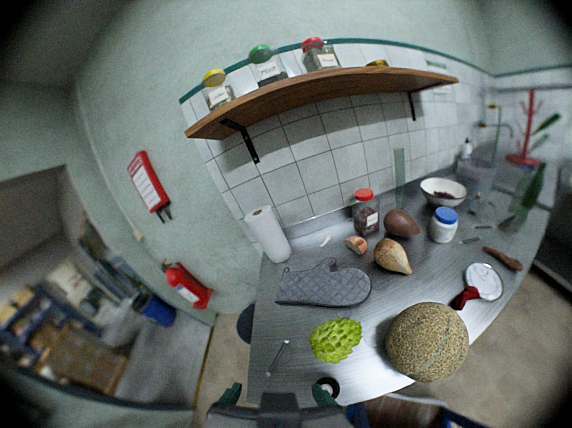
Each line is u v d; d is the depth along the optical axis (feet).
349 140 1.490
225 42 0.768
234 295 3.063
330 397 0.191
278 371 0.585
